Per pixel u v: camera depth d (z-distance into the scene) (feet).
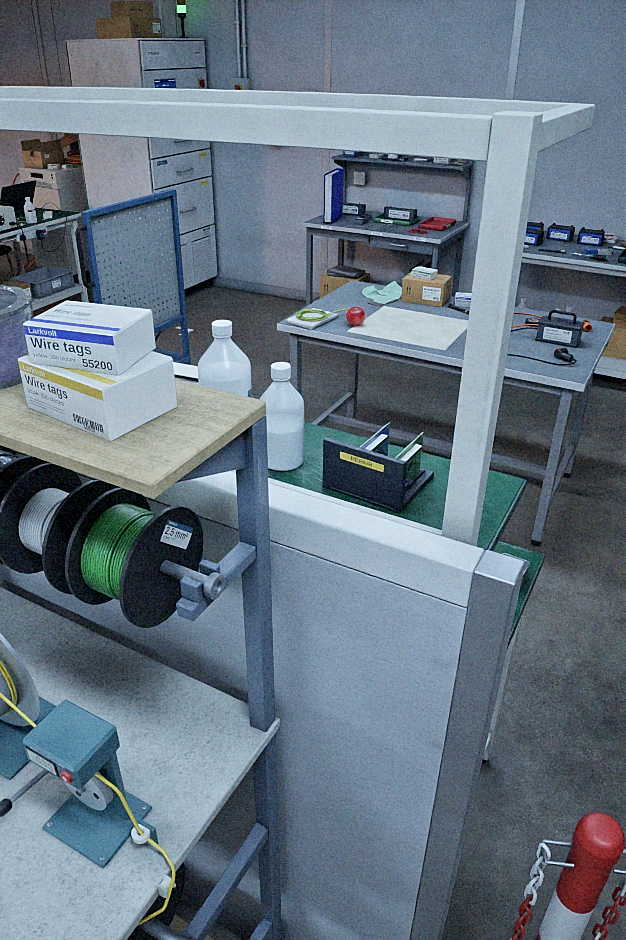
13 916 2.751
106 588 2.689
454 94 14.929
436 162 15.360
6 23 19.728
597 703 7.461
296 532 3.101
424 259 16.945
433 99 3.345
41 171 19.092
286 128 2.551
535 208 15.186
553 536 10.016
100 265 11.613
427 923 4.044
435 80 14.984
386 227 15.342
